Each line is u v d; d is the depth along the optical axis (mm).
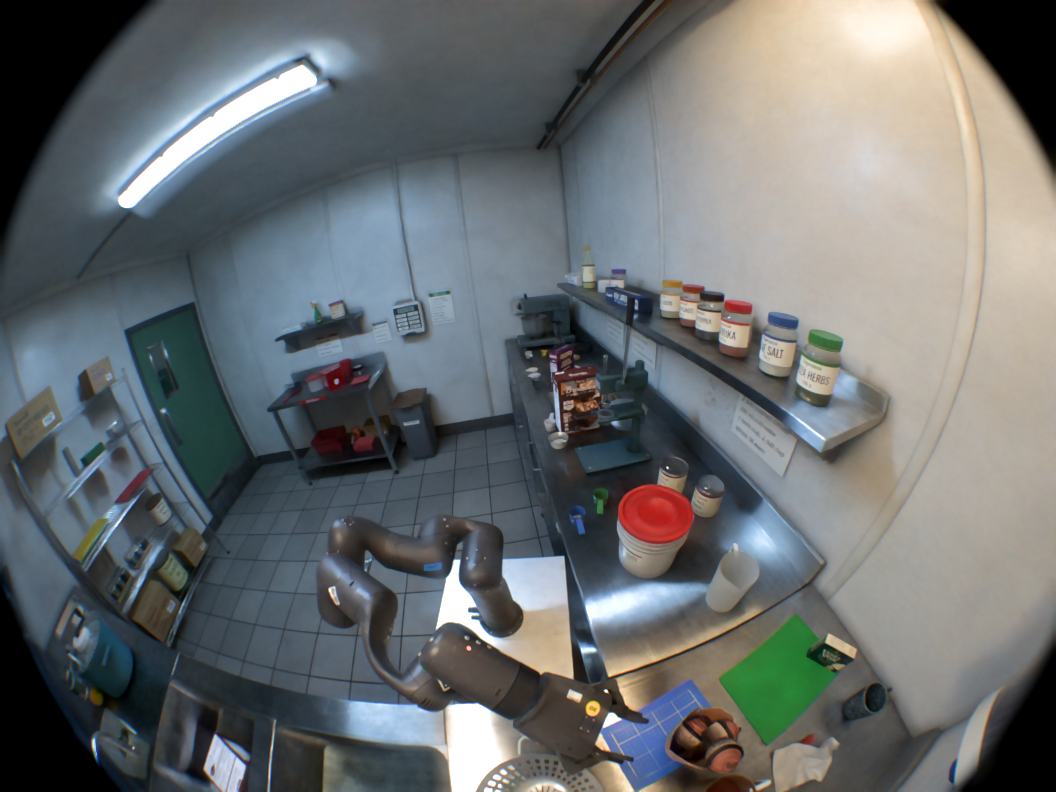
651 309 1154
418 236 2336
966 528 191
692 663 547
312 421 2834
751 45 350
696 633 614
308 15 253
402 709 486
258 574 1634
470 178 2184
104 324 771
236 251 1904
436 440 3068
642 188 1227
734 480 995
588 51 815
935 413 290
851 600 473
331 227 2108
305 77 515
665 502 784
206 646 964
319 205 1982
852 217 387
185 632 968
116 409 953
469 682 260
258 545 1887
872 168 279
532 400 1797
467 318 2760
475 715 491
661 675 539
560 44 762
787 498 762
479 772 365
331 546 513
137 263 1022
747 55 386
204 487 1938
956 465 237
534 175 2260
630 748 395
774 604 617
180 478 1633
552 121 1699
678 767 330
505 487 2493
